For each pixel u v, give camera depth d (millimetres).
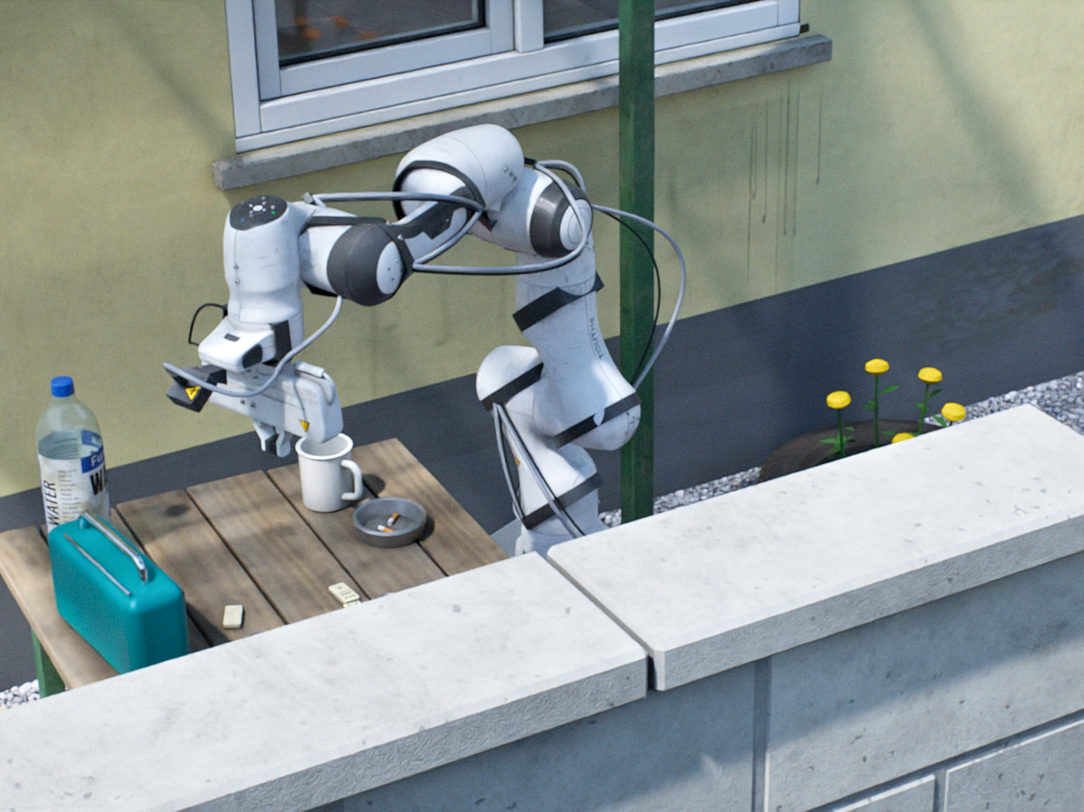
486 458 4938
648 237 4664
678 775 2112
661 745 2088
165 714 1937
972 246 5360
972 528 2169
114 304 4394
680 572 2113
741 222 5019
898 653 2186
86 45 4175
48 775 1868
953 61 5126
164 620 3195
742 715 2121
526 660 1996
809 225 5111
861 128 5076
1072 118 5355
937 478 2250
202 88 4312
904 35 5035
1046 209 5424
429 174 3064
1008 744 2312
